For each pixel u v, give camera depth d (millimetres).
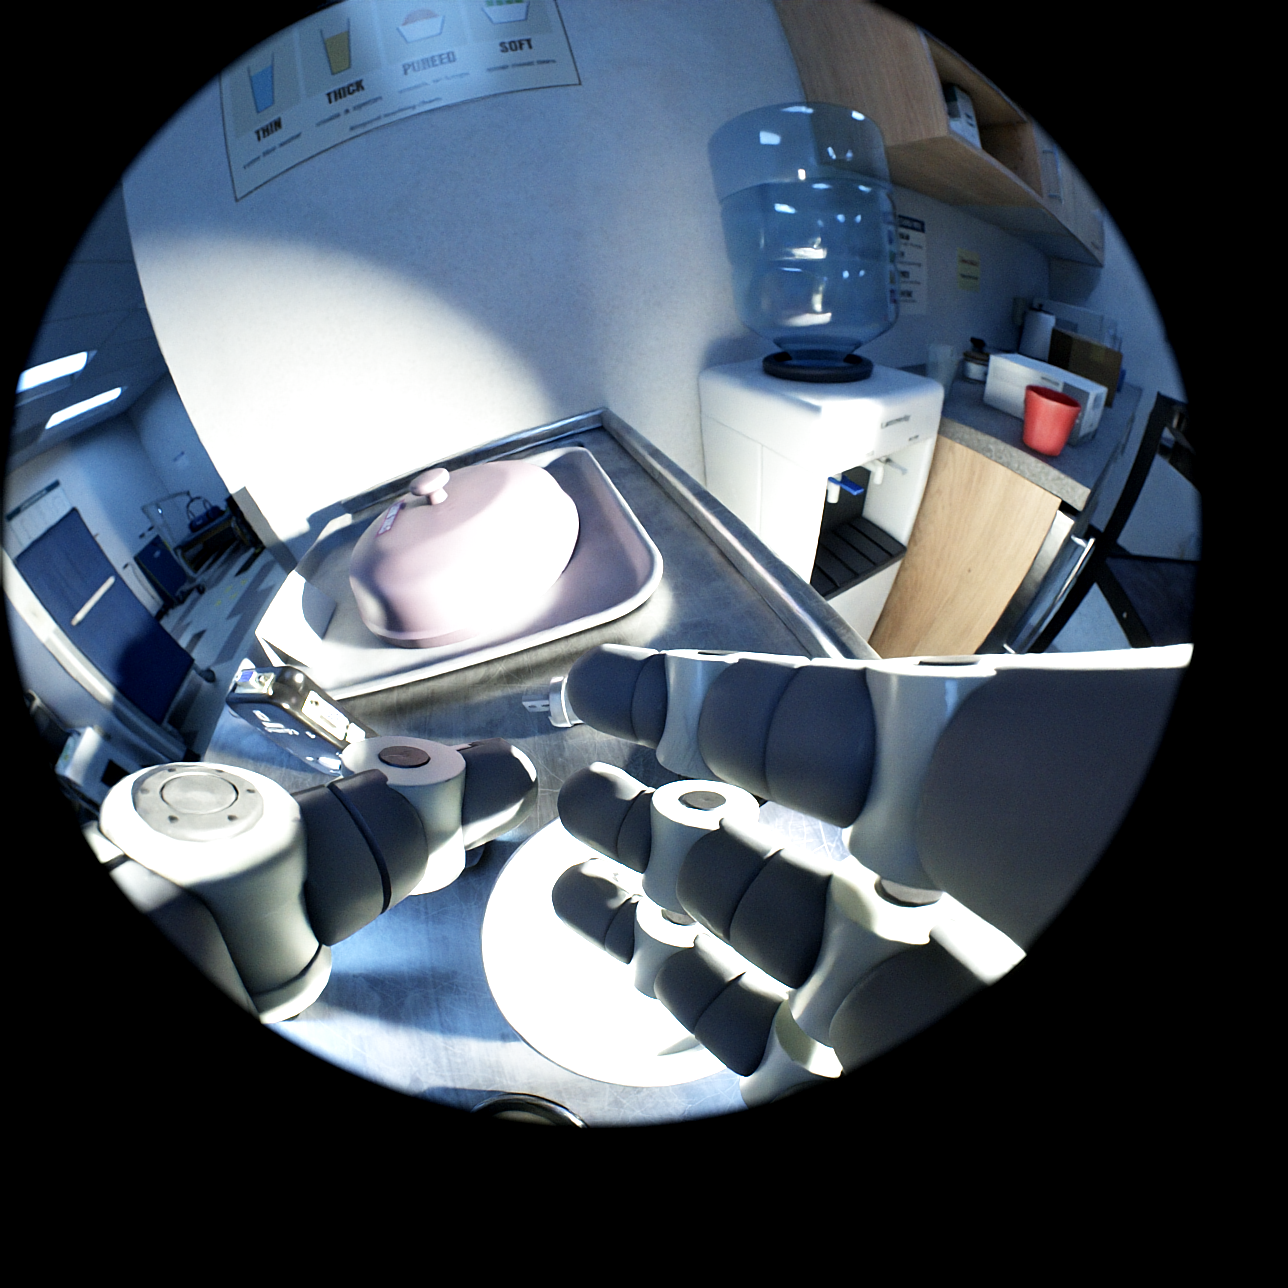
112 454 2054
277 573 2607
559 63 289
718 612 233
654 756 165
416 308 481
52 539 537
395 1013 57
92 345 833
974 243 582
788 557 532
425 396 561
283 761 181
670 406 689
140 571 2390
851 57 200
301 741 137
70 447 1358
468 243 448
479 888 118
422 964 82
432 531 270
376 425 560
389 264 429
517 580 265
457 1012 63
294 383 472
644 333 600
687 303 585
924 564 629
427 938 94
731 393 534
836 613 175
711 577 261
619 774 71
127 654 927
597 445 520
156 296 271
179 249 252
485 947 63
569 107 346
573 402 638
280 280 375
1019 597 408
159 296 275
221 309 352
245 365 420
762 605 228
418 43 205
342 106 240
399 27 170
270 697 118
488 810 60
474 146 357
